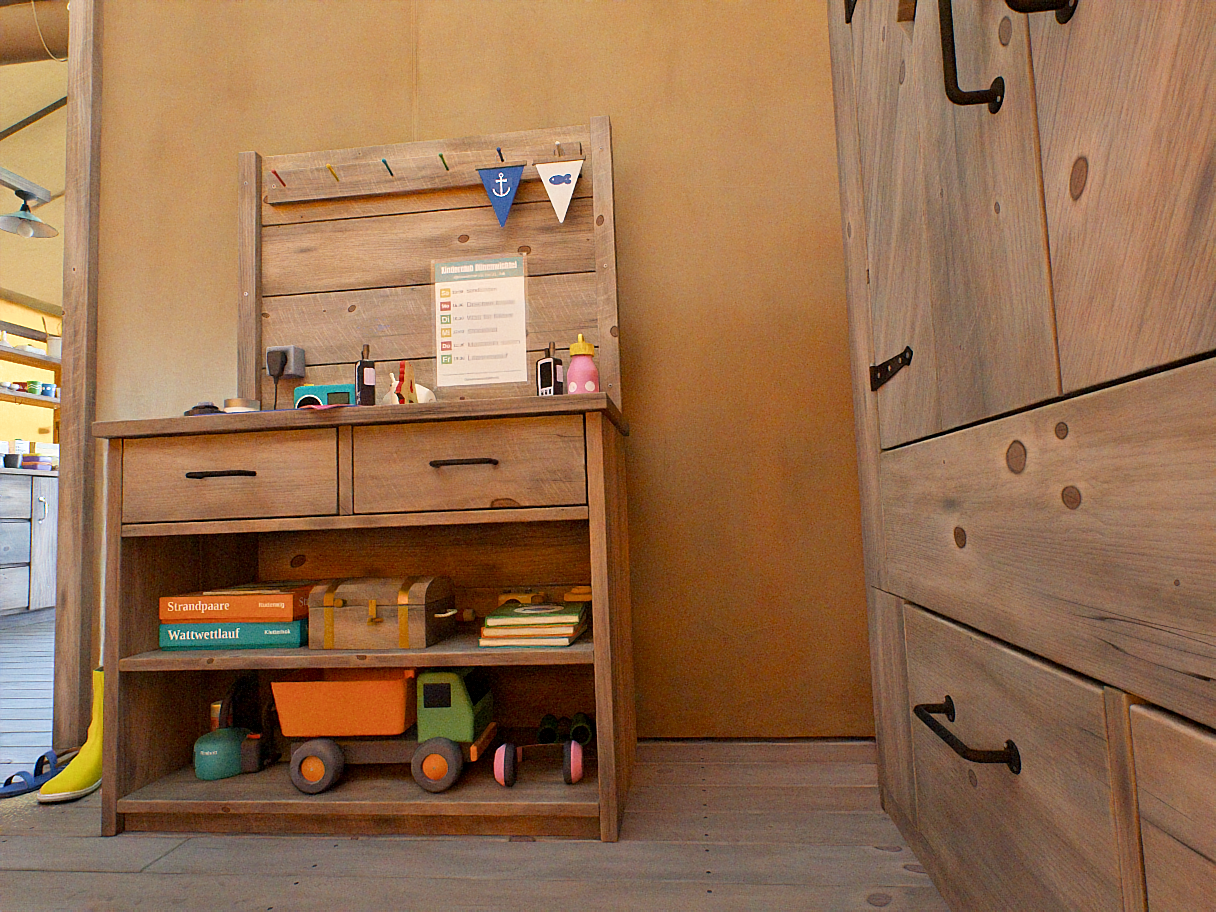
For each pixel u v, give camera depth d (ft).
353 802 3.672
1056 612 1.856
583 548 4.906
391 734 3.824
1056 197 1.778
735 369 5.065
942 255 2.559
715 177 5.198
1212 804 1.321
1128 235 1.502
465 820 3.657
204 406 4.055
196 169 5.745
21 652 9.862
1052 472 1.842
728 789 4.106
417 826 3.683
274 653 3.858
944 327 2.573
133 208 5.753
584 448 3.674
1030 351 1.947
